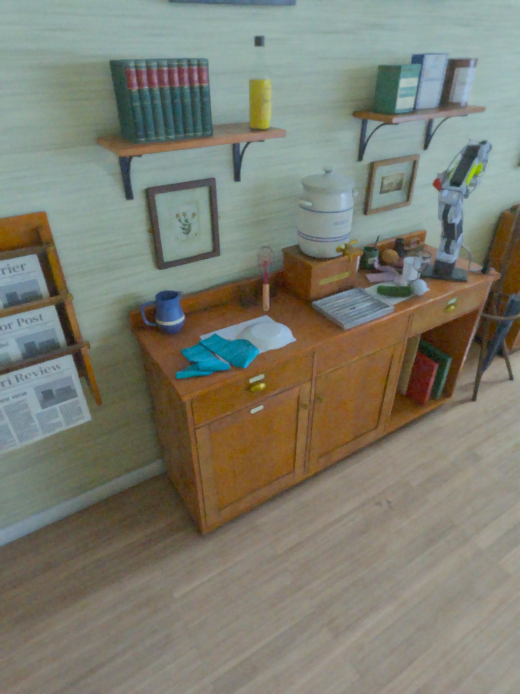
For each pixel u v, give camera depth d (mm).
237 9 1379
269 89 1366
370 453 2316
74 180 1371
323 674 1513
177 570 1812
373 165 1964
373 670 1521
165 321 1614
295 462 1971
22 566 1831
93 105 1300
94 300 1598
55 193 1360
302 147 1746
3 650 1580
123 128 1303
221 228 1731
